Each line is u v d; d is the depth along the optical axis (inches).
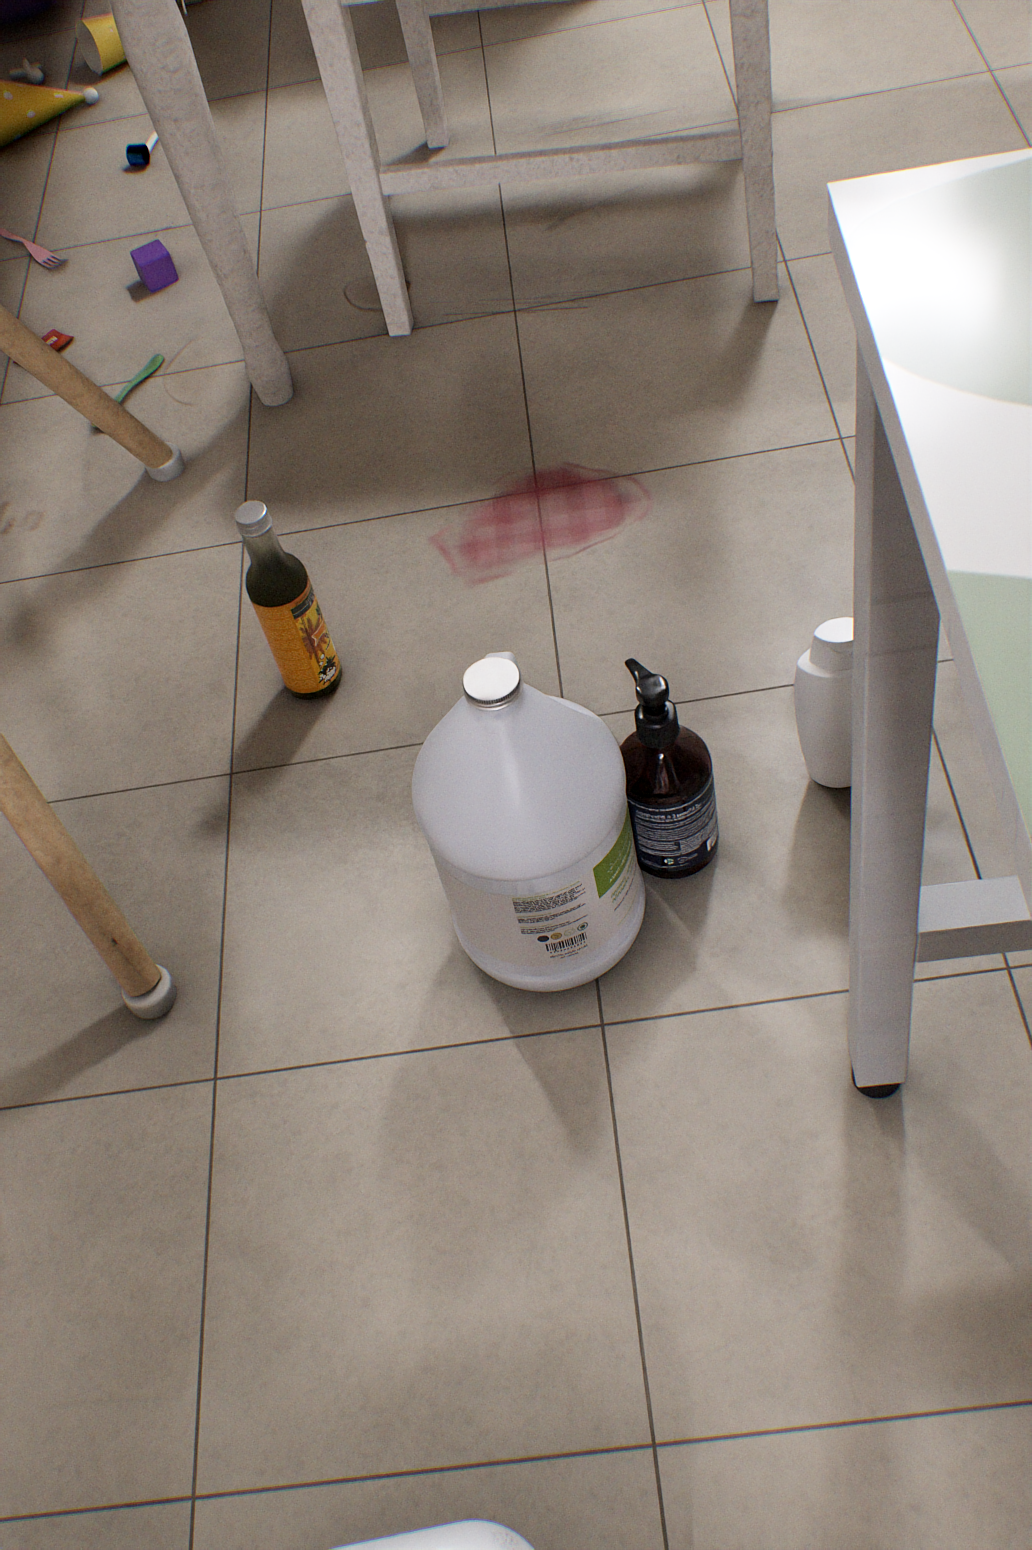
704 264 70.21
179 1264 45.11
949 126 73.58
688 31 83.03
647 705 44.98
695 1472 39.35
